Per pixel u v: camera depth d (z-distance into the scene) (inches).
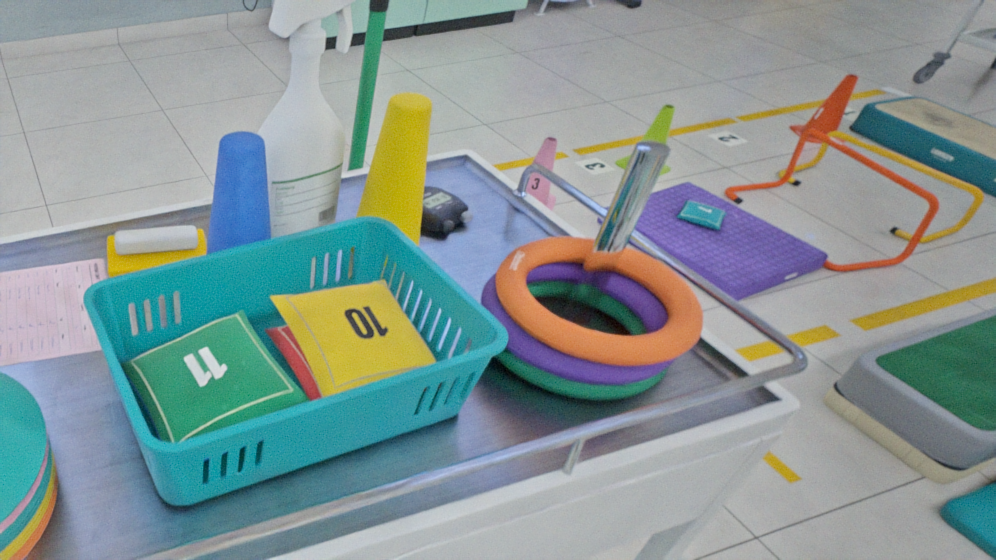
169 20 143.80
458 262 29.88
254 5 147.17
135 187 100.92
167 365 22.57
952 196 93.42
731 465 24.15
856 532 57.17
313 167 28.33
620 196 21.82
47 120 117.94
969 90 116.91
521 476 21.69
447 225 30.98
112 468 22.34
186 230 29.86
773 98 116.69
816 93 117.65
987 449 57.07
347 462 22.26
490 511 20.58
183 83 127.79
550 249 25.81
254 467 20.87
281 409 21.34
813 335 74.39
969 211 85.49
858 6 147.99
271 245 25.21
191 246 30.03
